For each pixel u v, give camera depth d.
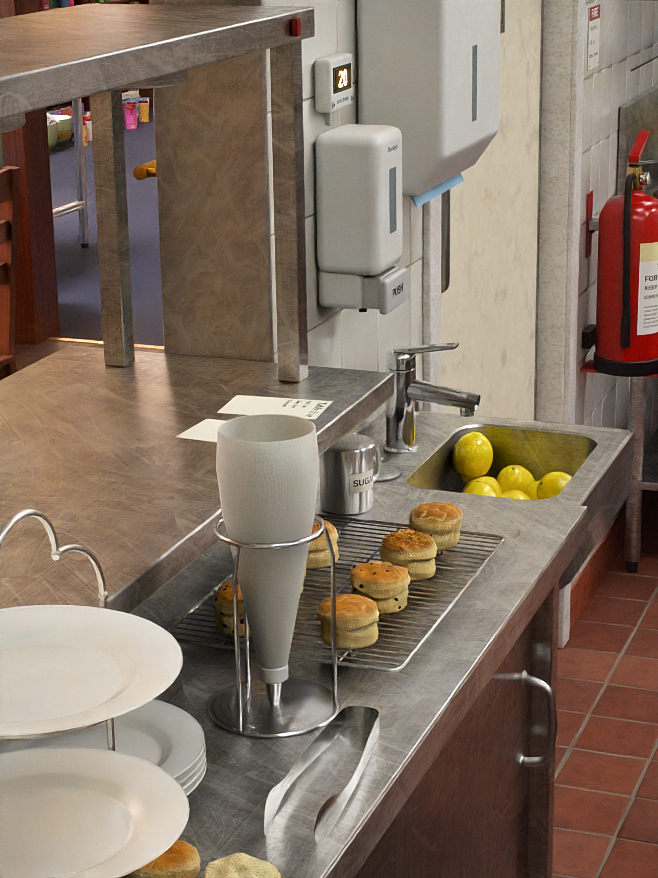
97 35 1.875
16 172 4.728
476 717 2.178
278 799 1.633
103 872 1.233
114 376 2.332
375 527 2.315
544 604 2.386
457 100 2.602
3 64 1.629
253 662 1.936
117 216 2.313
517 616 2.077
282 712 1.813
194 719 1.713
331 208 2.466
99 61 1.695
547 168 3.830
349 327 2.663
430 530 2.176
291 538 1.739
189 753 1.653
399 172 2.506
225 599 1.956
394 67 2.556
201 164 2.345
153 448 2.047
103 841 1.290
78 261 8.165
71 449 2.049
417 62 2.543
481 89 2.708
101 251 2.335
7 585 1.670
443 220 3.073
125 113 12.073
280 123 2.199
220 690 1.872
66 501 1.884
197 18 2.047
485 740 2.228
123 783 1.355
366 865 1.759
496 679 2.251
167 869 1.505
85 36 1.867
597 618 4.302
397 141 2.486
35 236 6.707
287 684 1.874
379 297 2.491
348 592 2.114
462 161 2.720
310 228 2.481
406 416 2.733
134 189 9.890
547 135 3.810
